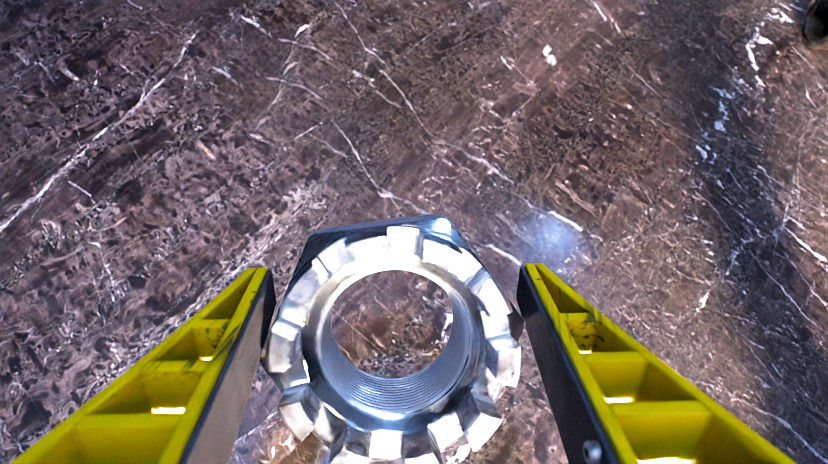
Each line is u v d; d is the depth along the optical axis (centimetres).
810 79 32.1
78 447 7.0
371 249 8.8
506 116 28.0
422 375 11.9
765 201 27.7
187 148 24.9
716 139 29.1
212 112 25.9
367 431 10.0
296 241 23.6
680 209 26.8
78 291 21.5
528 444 21.1
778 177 28.5
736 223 26.9
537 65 29.9
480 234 24.8
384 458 10.1
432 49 29.4
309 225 24.0
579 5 32.4
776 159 29.0
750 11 34.2
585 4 32.5
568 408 8.0
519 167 26.7
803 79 32.0
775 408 22.9
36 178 23.4
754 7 34.4
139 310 21.5
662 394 7.9
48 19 27.2
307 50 28.3
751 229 26.8
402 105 27.5
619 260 25.1
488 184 26.1
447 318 22.9
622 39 31.6
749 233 26.7
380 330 22.3
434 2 31.0
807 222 27.5
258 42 28.2
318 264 9.3
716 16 33.5
